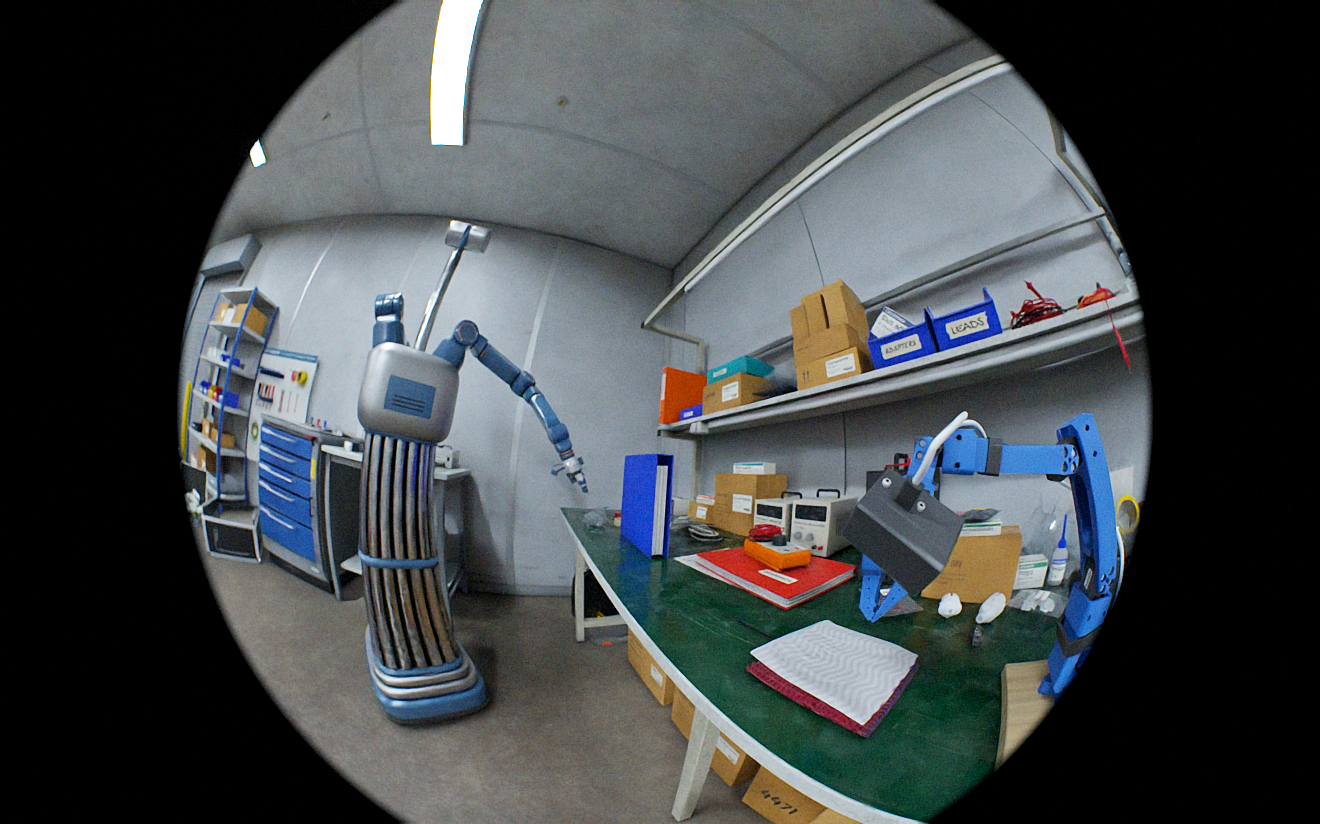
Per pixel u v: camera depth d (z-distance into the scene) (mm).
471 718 401
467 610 1144
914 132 454
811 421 1069
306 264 809
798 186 618
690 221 1982
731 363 1146
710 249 2027
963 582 219
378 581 425
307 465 603
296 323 818
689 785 207
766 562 554
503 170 1340
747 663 239
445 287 787
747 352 1505
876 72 388
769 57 563
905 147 532
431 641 483
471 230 838
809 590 401
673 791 273
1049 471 55
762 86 769
